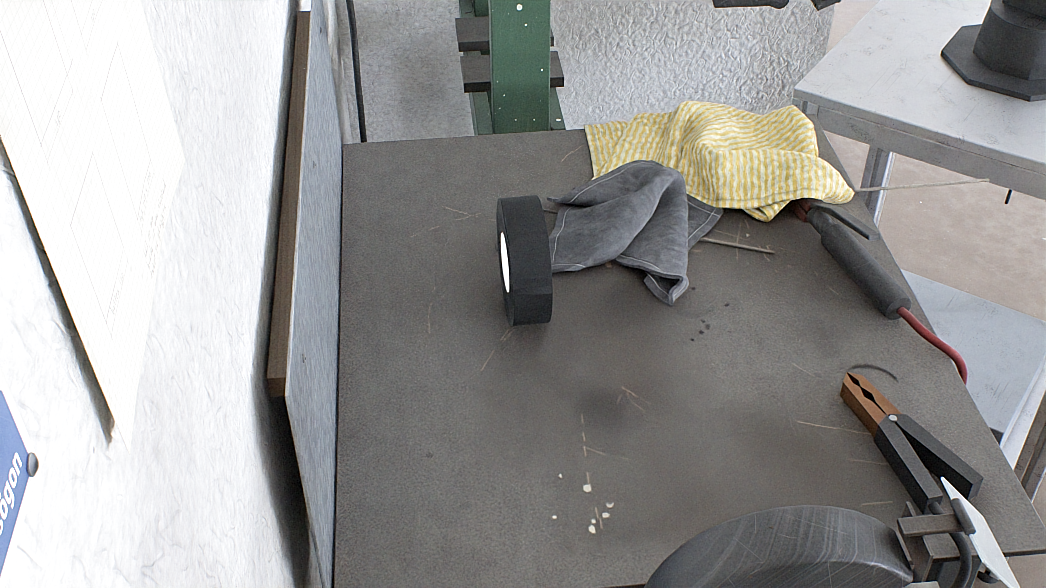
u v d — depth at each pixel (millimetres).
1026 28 1596
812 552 681
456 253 1353
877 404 1136
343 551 1034
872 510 1064
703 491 1082
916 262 2598
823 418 1151
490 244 1365
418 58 2126
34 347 394
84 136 458
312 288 1028
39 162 404
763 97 2257
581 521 1057
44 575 389
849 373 1168
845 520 704
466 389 1185
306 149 1067
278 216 1053
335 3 2041
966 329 2060
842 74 1669
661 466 1105
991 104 1604
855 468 1102
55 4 438
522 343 1236
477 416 1156
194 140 694
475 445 1127
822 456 1113
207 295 697
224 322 746
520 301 1179
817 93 1631
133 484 504
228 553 705
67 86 443
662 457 1114
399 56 2119
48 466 399
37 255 404
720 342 1235
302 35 1295
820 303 1281
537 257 1166
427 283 1313
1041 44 1601
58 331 420
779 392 1178
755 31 2162
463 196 1438
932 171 2863
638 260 1316
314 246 1073
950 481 1080
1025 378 1967
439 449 1124
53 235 409
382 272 1328
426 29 2090
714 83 2225
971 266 2586
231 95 842
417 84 2160
